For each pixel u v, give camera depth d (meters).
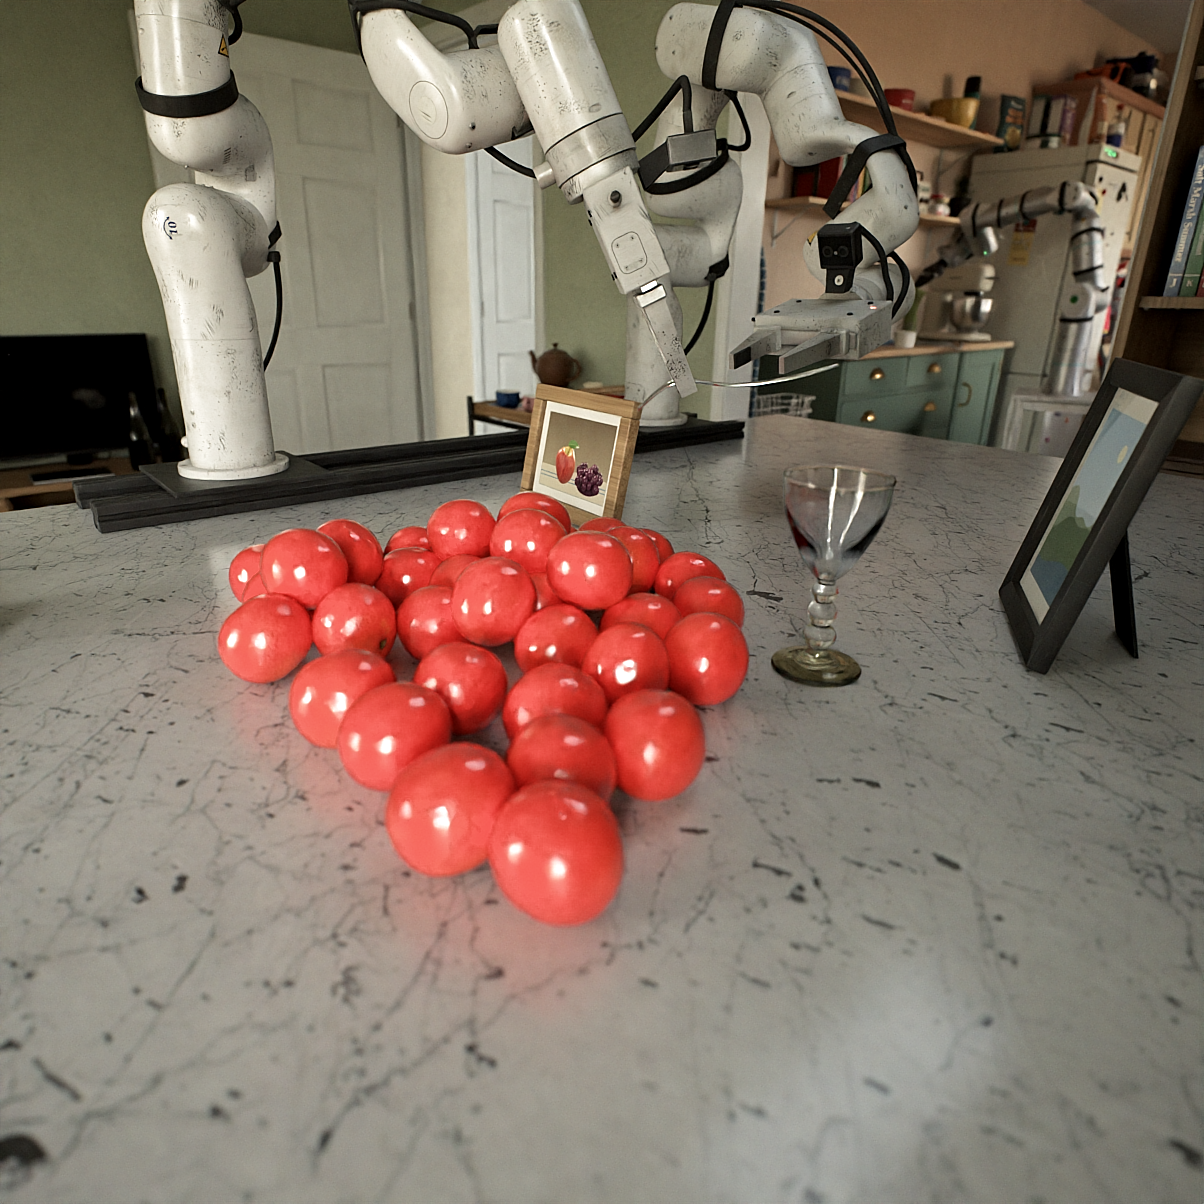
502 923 0.338
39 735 0.471
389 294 3.658
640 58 2.434
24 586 0.699
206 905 0.345
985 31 3.874
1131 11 4.562
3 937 0.326
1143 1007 0.303
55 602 0.666
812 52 0.979
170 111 0.807
